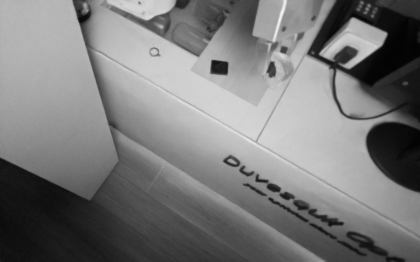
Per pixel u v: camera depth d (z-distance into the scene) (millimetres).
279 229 1291
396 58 633
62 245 1398
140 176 1517
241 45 675
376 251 859
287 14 287
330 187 568
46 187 1495
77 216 1445
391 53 661
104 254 1384
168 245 1399
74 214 1449
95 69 837
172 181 1508
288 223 1141
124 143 1580
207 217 1445
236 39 680
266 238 1412
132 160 1547
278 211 1089
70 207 1460
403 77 446
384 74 654
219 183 1235
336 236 956
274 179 861
